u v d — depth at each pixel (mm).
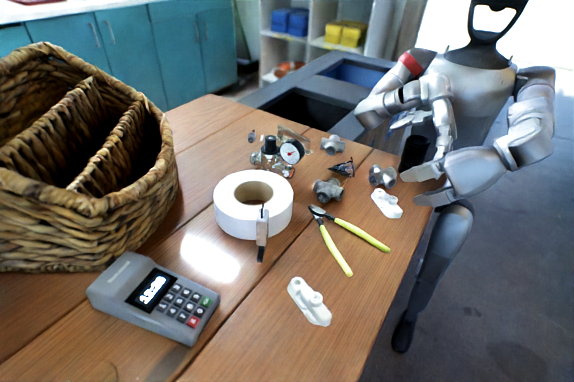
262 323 511
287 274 582
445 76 782
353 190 775
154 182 595
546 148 551
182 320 480
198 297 509
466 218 1056
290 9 3216
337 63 1756
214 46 3013
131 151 679
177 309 490
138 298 492
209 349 479
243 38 3750
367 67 1749
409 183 806
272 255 614
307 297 521
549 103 676
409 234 672
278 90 1416
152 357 469
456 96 881
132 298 491
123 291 490
